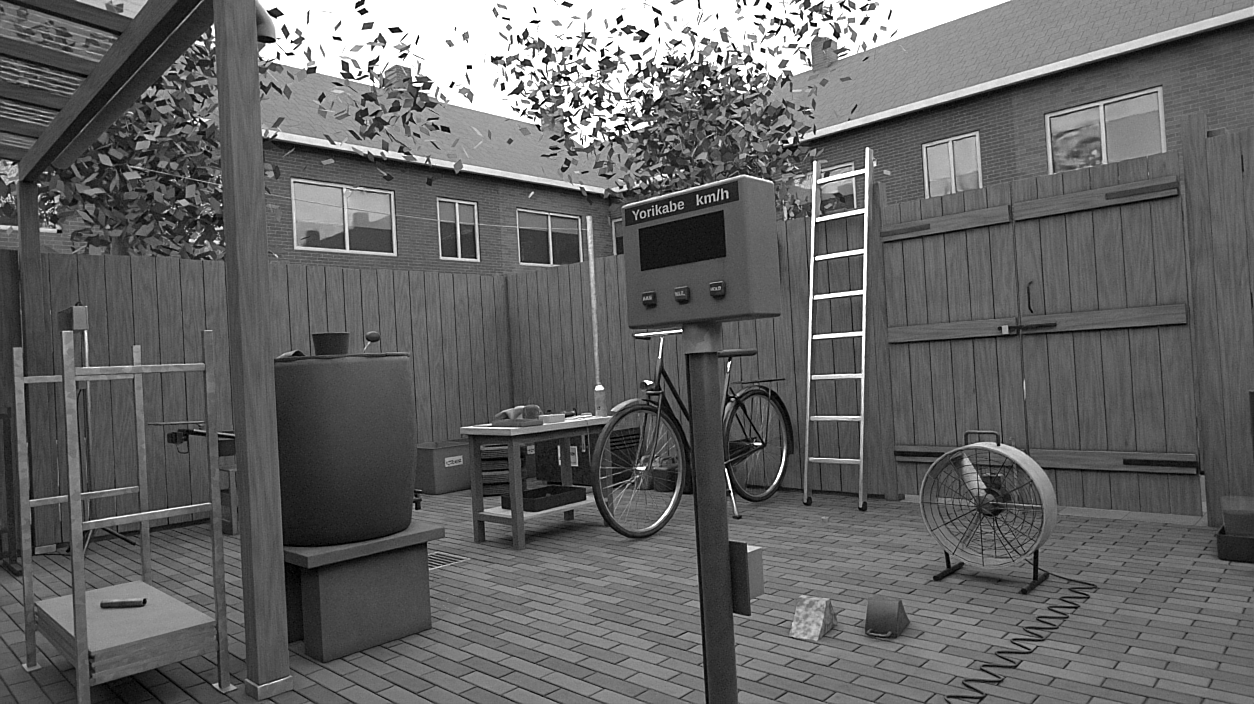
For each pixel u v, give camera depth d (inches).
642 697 83.21
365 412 102.56
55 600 104.75
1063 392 157.40
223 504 193.00
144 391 200.05
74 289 190.42
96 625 92.18
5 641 115.59
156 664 86.99
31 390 180.31
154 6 108.87
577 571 136.62
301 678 94.10
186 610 96.32
